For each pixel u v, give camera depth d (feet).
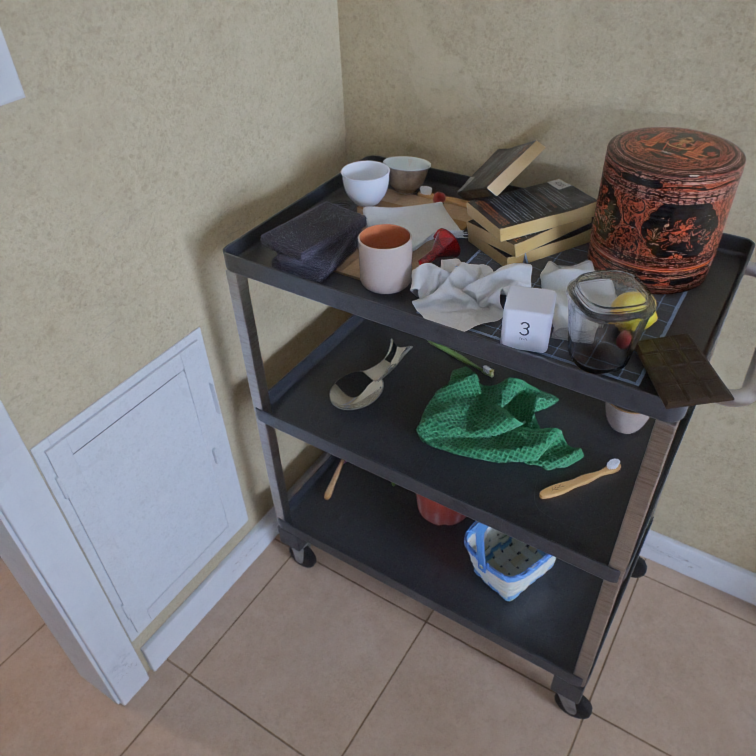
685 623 4.973
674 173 2.925
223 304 4.195
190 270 3.855
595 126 3.747
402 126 4.413
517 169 3.561
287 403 4.443
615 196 3.146
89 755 4.396
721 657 4.770
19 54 2.665
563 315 3.118
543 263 3.552
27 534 3.425
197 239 3.821
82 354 3.406
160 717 4.568
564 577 4.662
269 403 4.295
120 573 4.160
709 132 3.457
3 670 4.852
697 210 3.000
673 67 3.378
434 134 4.319
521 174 4.151
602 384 2.704
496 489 3.838
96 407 3.586
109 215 3.269
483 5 3.703
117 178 3.238
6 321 2.994
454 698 4.607
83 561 3.828
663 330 3.079
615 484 3.840
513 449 3.935
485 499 3.785
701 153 3.036
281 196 4.326
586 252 3.624
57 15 2.740
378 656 4.850
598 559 3.466
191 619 4.985
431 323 3.022
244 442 4.891
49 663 4.882
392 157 4.247
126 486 3.956
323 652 4.885
